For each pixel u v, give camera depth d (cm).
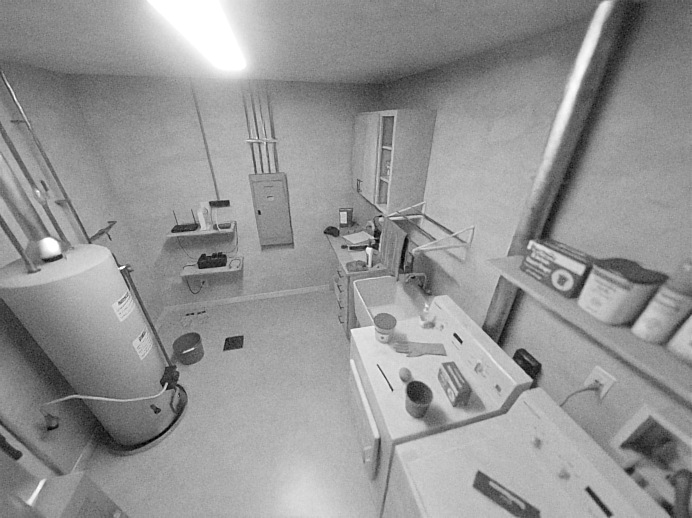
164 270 297.6
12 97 152.8
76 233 196.8
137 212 263.2
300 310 325.7
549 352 121.8
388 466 121.6
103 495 100.5
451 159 173.7
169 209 269.0
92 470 176.8
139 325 169.2
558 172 101.7
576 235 104.8
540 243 100.7
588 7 83.5
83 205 207.0
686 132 73.9
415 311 221.9
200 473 175.4
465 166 161.6
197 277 311.2
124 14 89.7
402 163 194.5
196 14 73.5
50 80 189.5
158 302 305.4
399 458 104.8
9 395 139.0
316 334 289.3
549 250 95.9
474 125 150.6
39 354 157.7
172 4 67.2
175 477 173.5
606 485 84.1
